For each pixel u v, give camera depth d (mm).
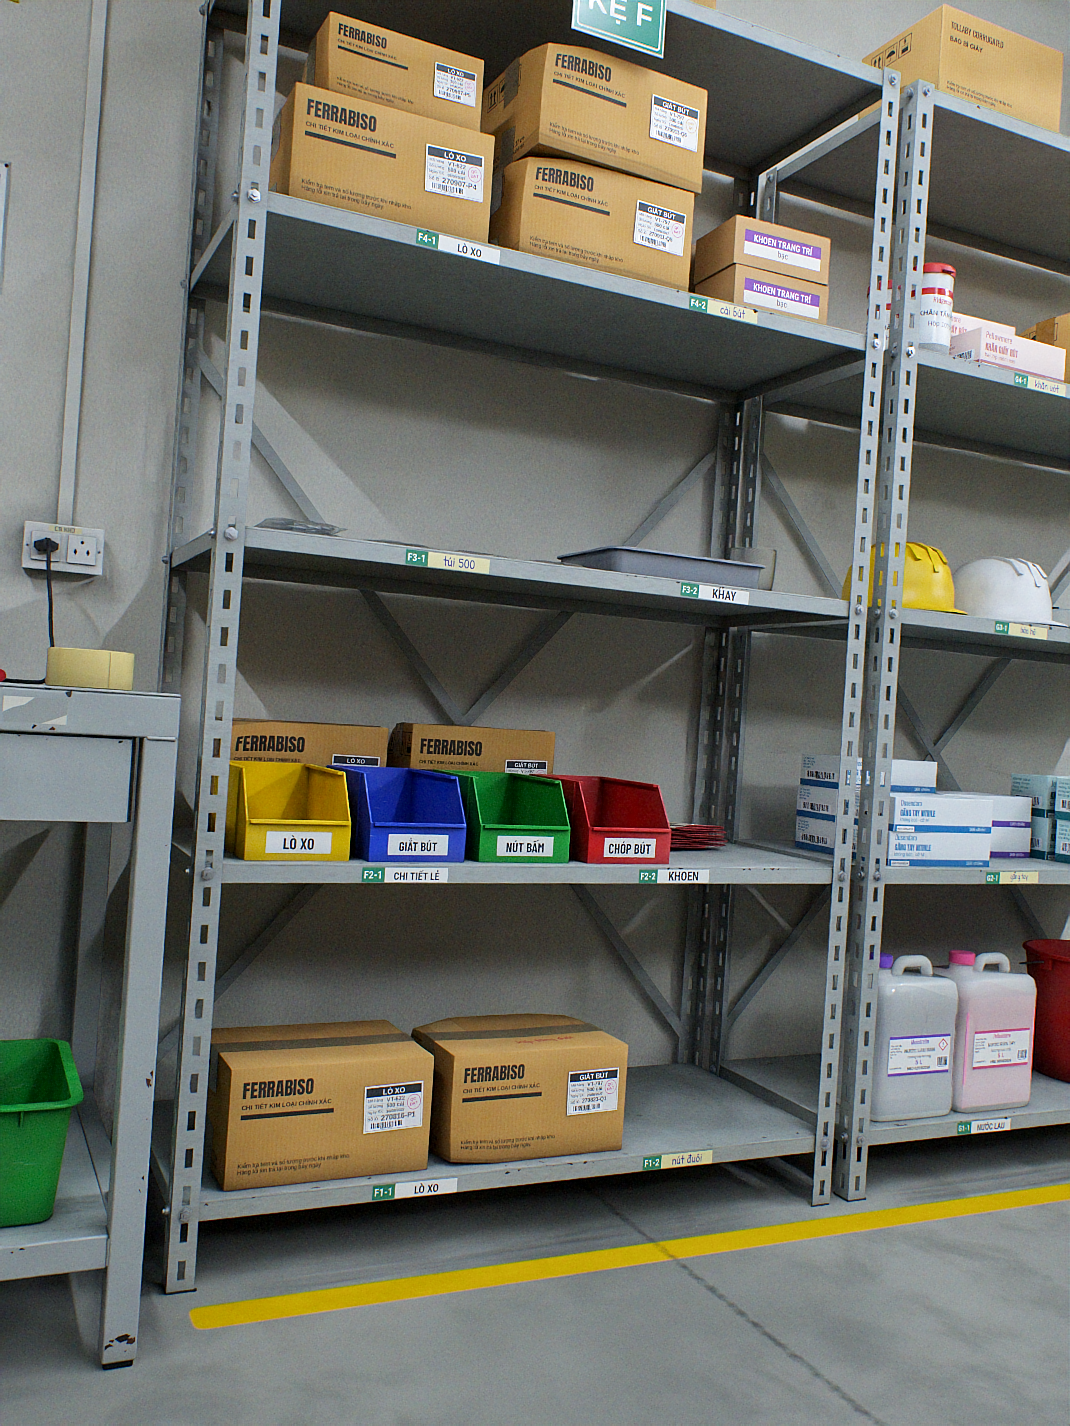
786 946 2630
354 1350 1547
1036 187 2533
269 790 1963
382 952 2272
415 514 2282
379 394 2248
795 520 2614
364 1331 1595
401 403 2266
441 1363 1529
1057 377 2361
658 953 2524
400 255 1887
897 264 2181
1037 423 2621
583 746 2441
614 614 2417
